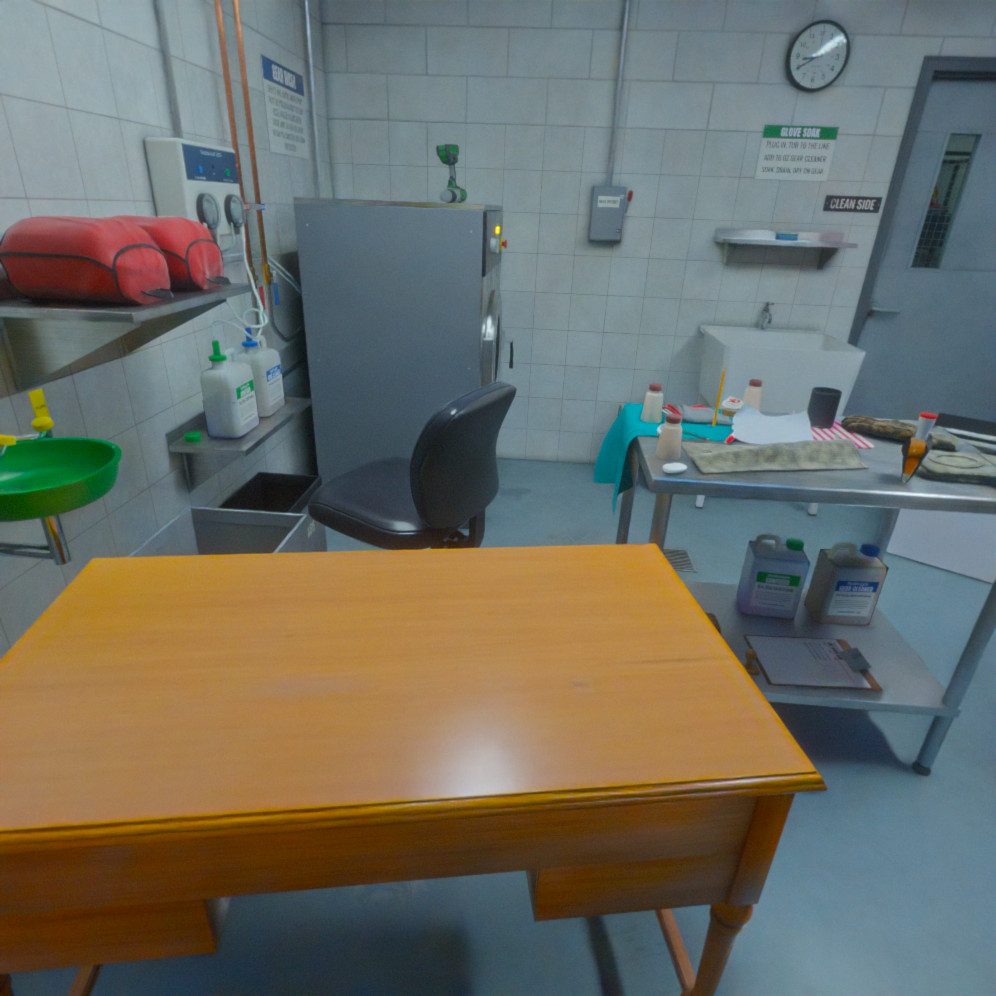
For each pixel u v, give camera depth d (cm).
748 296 344.9
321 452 295.8
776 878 150.7
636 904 93.2
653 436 173.5
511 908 142.0
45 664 97.0
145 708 89.4
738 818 87.4
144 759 81.3
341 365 277.2
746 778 82.4
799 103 306.0
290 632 106.2
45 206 148.5
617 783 80.5
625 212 326.5
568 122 317.6
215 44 216.2
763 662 184.0
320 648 102.7
